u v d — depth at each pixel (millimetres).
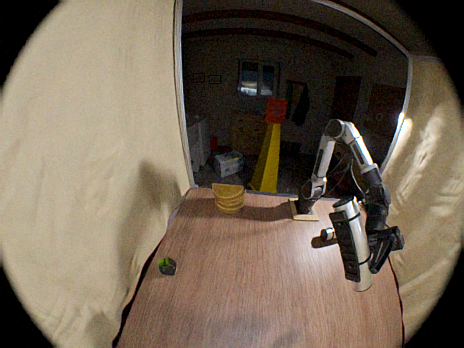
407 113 237
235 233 513
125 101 245
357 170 1054
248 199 669
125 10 101
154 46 257
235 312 277
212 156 2881
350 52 1093
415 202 219
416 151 222
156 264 384
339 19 491
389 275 227
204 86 2547
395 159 359
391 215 353
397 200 331
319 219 551
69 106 114
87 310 103
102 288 173
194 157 2224
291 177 2306
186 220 557
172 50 341
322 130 2672
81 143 161
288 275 364
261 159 1597
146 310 245
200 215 583
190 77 2440
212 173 2365
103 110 189
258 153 2867
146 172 383
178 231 509
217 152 3041
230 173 2294
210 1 647
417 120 184
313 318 225
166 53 326
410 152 260
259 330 225
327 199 661
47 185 95
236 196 542
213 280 361
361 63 1030
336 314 210
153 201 420
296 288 322
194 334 212
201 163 2465
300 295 300
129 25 145
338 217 186
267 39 1670
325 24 704
